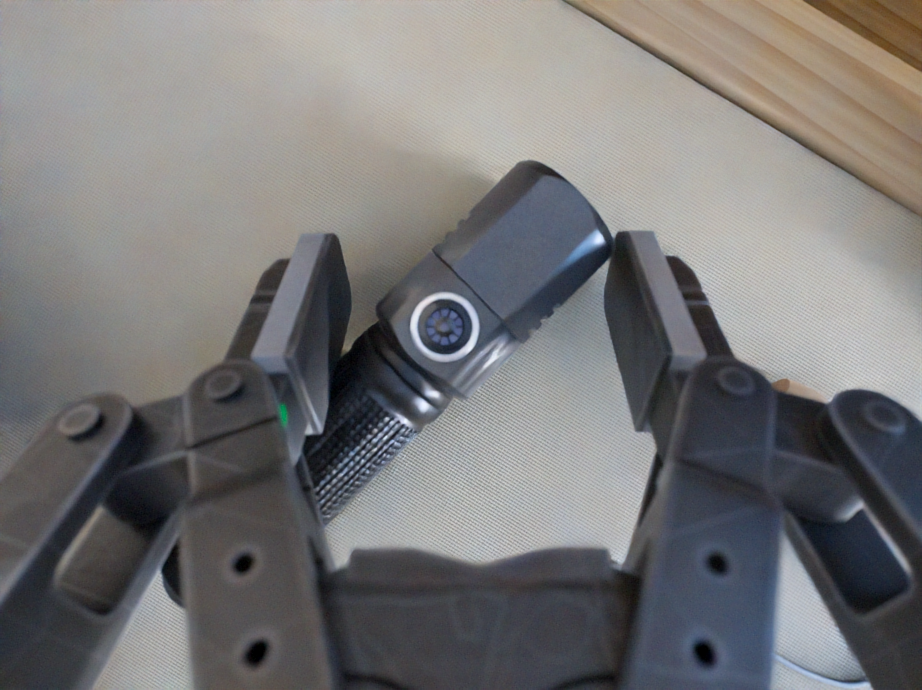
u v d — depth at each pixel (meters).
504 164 0.127
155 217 0.128
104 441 0.071
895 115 0.127
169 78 0.128
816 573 0.078
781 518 0.057
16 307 0.129
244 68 0.127
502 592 0.058
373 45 0.127
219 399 0.075
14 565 0.060
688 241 0.126
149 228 0.128
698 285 0.100
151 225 0.128
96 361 0.129
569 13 0.126
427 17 0.127
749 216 0.126
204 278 0.128
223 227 0.128
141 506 0.080
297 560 0.055
